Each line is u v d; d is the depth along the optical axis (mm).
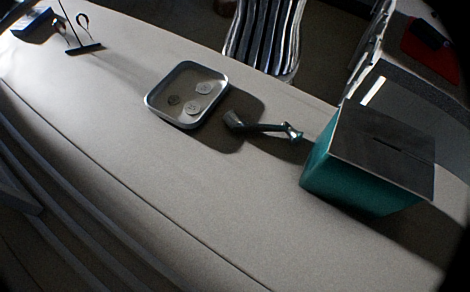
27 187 259
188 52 378
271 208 253
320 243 235
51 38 405
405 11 572
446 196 259
